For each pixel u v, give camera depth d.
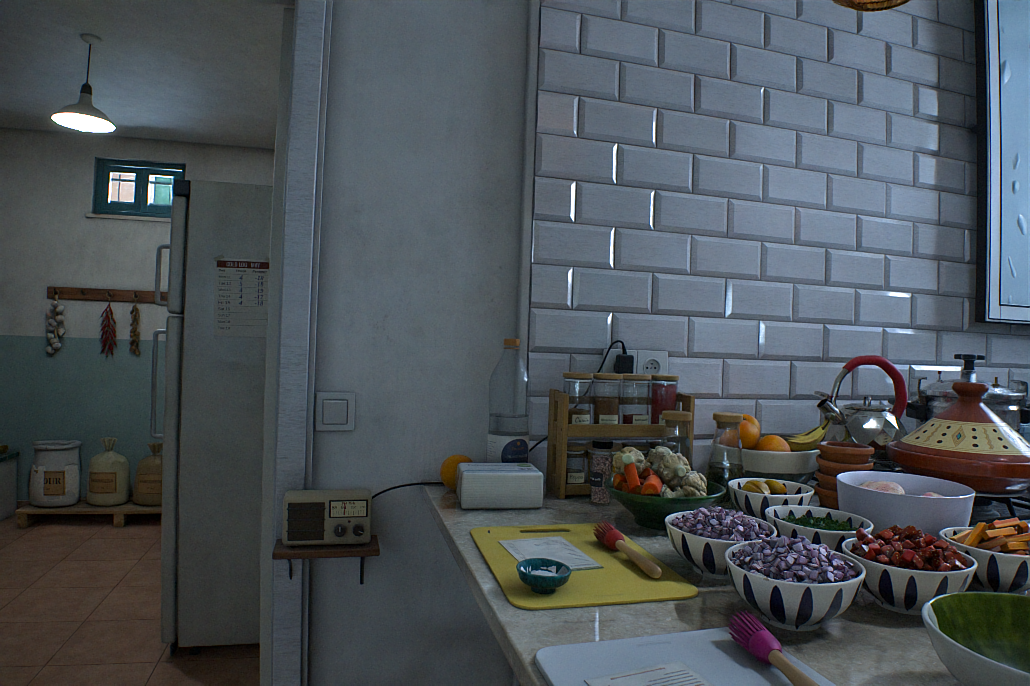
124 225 4.277
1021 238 1.739
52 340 4.097
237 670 2.316
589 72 1.472
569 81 1.460
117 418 4.274
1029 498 1.276
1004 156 1.725
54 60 3.025
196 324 2.372
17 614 2.623
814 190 1.637
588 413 1.323
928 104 1.741
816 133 1.646
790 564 0.680
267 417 1.489
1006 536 0.810
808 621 0.670
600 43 1.479
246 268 2.416
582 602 0.748
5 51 2.910
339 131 1.362
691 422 1.351
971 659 0.466
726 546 0.811
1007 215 1.727
